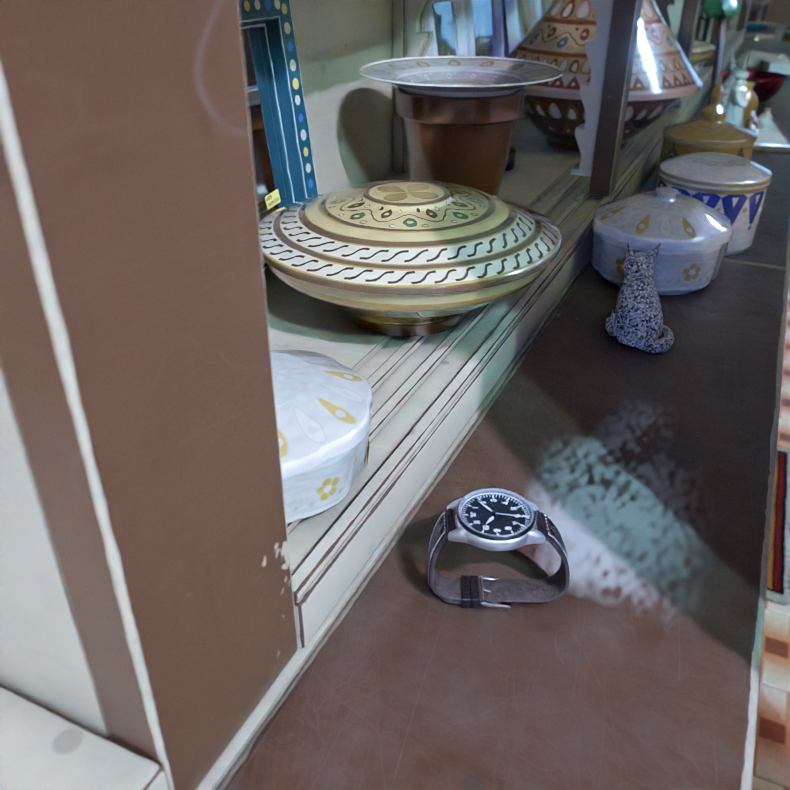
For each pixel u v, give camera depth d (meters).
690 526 0.487
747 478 0.531
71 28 0.192
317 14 0.835
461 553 0.466
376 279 0.536
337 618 0.424
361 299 0.547
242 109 0.261
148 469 0.257
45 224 0.198
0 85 0.179
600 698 0.376
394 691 0.380
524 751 0.352
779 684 1.401
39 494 0.252
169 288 0.247
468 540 0.396
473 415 0.604
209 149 0.250
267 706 0.374
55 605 0.285
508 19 1.343
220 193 0.260
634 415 0.601
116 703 0.298
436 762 0.347
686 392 0.632
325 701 0.375
